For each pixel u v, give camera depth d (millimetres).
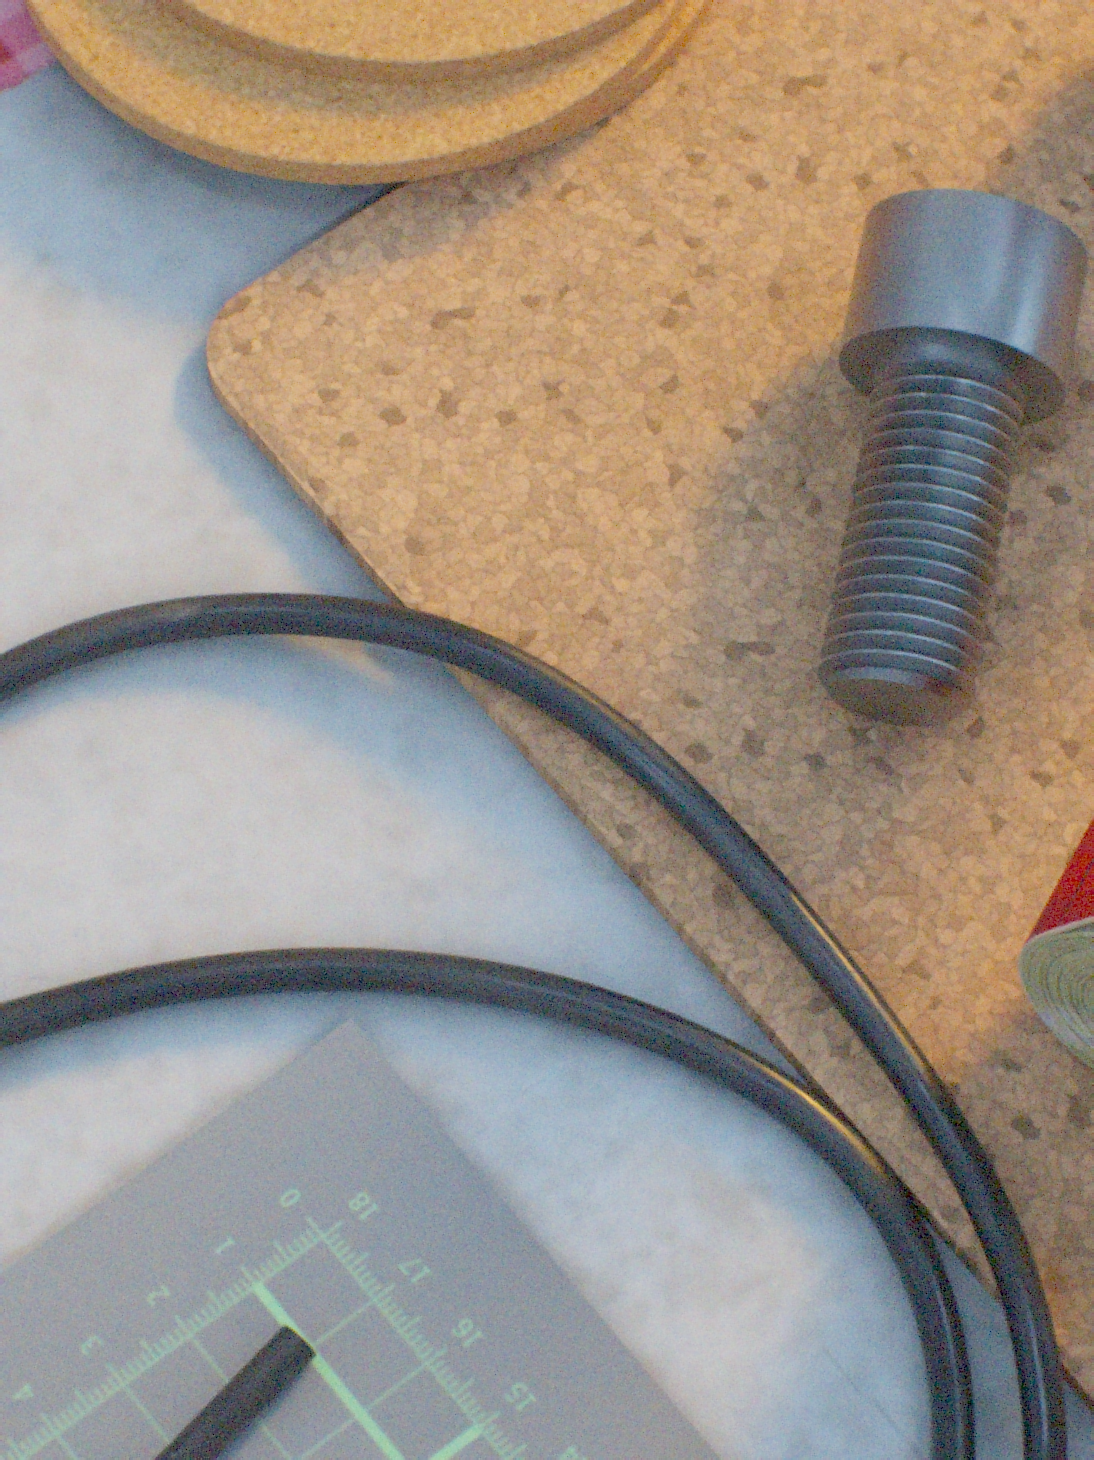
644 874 437
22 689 445
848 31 492
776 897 431
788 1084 425
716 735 445
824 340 470
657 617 452
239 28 470
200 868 439
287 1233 417
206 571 456
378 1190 420
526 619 451
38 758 444
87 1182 421
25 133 483
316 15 471
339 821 442
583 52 475
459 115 470
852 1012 426
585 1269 420
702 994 435
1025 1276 412
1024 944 408
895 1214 419
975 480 438
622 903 440
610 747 439
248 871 439
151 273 474
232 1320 412
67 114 484
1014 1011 432
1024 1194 422
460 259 473
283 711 448
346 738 447
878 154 483
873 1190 420
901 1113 426
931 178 482
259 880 439
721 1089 430
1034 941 405
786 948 434
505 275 472
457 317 469
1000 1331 419
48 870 438
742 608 453
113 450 463
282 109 470
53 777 443
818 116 485
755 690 448
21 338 469
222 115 469
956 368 442
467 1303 415
